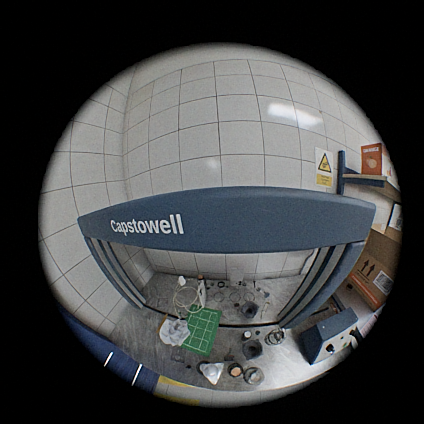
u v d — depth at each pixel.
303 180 0.377
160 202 0.106
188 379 0.110
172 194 0.105
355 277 0.253
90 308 0.166
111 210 0.122
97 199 0.303
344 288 0.279
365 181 0.159
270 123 0.298
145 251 0.669
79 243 0.205
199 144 0.376
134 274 0.537
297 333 0.235
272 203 0.093
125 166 0.431
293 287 0.485
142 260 0.639
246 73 0.173
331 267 0.141
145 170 0.438
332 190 0.358
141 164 0.425
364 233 0.082
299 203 0.089
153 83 0.194
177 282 0.610
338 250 0.128
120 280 0.311
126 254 0.500
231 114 0.303
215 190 0.098
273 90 0.207
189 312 0.412
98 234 0.156
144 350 0.179
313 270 0.201
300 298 0.230
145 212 0.113
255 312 0.350
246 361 0.182
